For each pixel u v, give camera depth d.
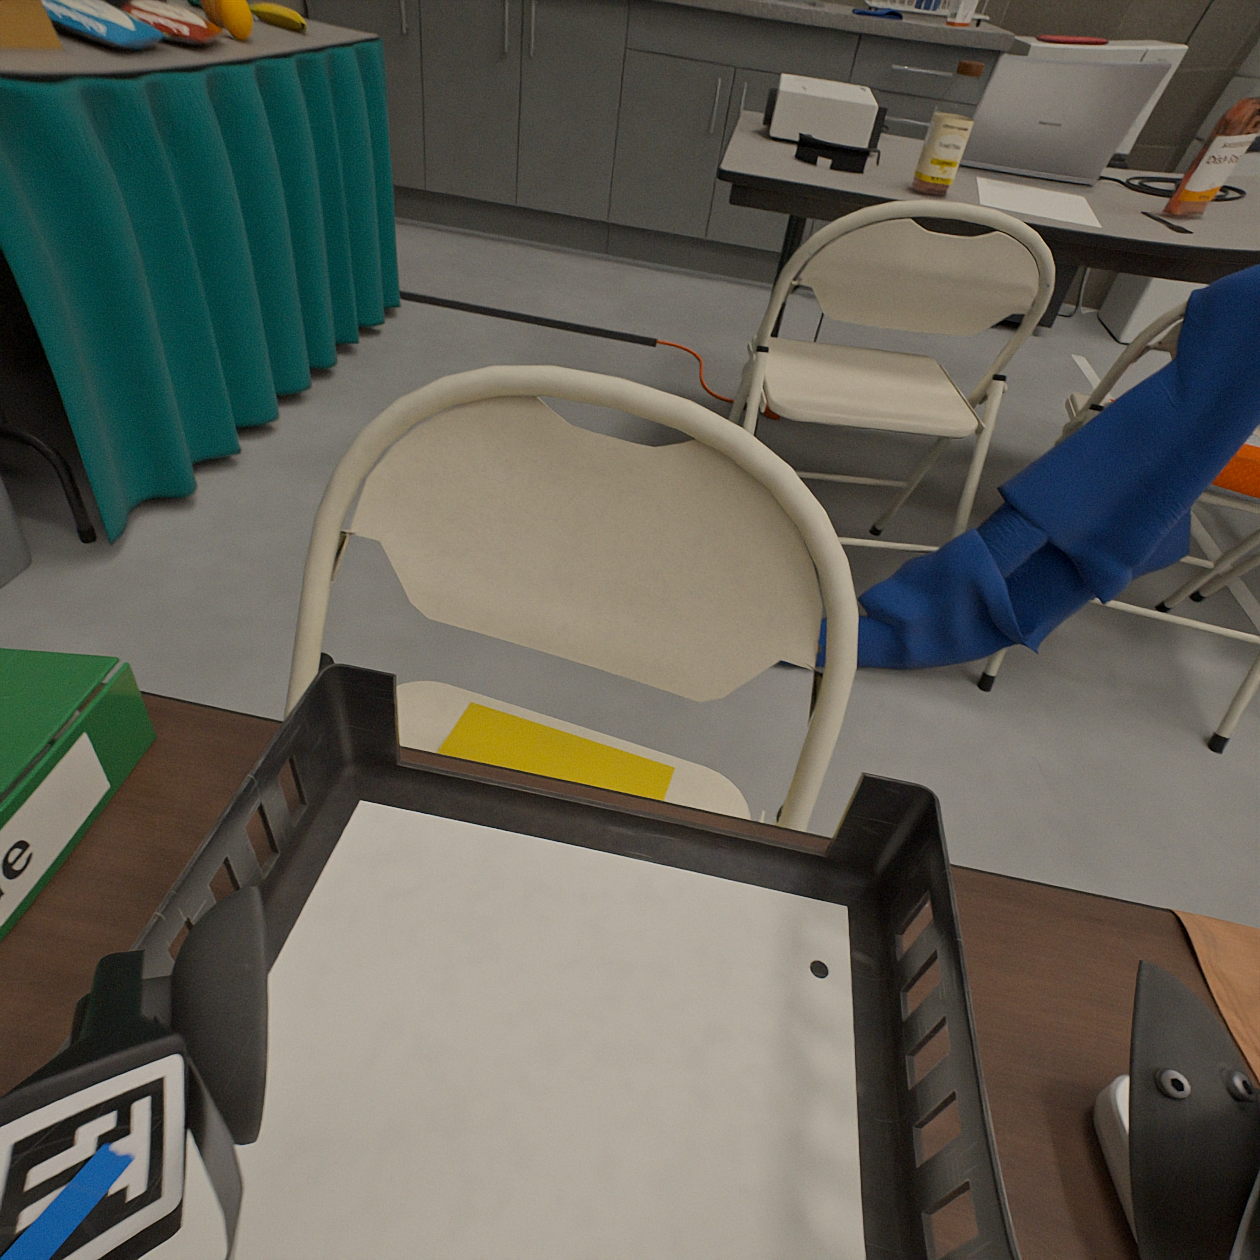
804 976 0.324
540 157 3.184
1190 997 0.127
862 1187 0.271
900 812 0.336
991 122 1.734
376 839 0.348
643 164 3.140
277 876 0.324
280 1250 0.241
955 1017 0.263
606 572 0.665
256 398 1.944
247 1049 0.120
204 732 0.386
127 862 0.331
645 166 3.143
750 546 0.623
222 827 0.277
